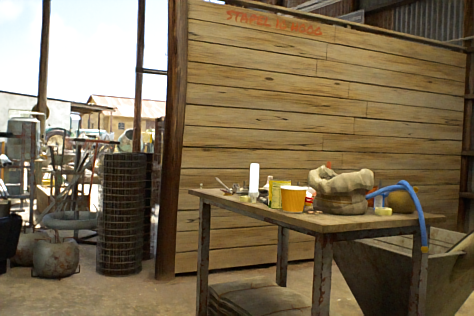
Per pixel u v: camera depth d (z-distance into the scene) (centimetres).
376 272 208.7
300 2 766.3
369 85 422.5
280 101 376.4
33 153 493.0
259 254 374.3
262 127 369.4
